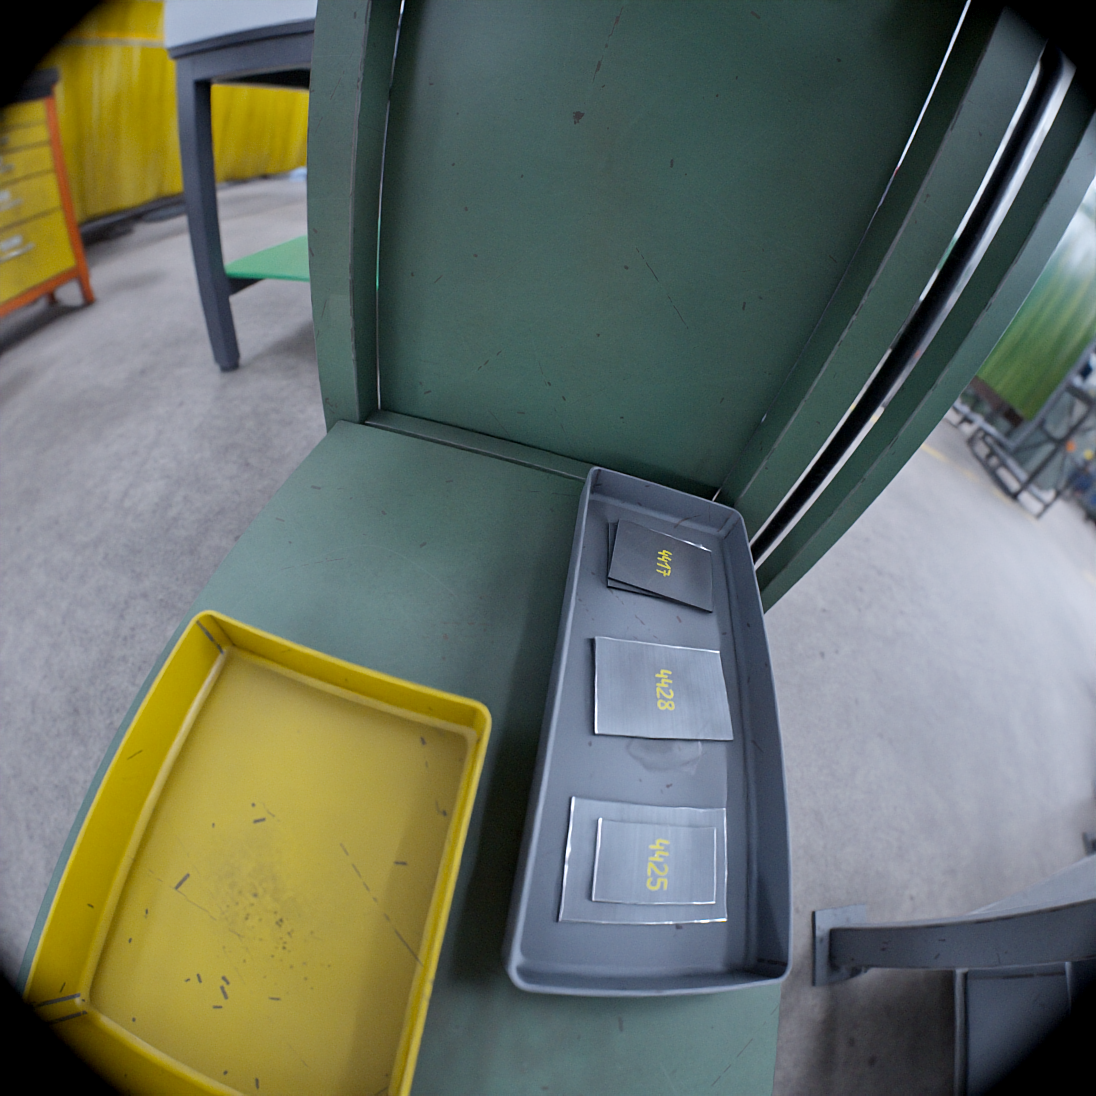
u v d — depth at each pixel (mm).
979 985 168
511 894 197
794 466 390
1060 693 752
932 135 162
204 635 216
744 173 250
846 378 313
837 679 623
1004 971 155
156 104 1058
